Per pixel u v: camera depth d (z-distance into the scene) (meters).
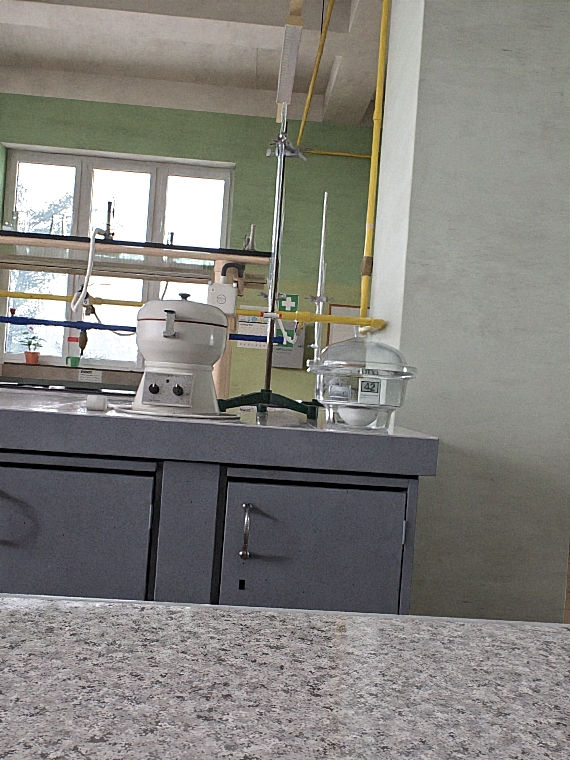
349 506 1.521
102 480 1.492
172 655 0.237
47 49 6.569
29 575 1.485
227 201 7.305
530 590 2.285
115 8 5.224
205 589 1.505
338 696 0.215
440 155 2.263
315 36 5.403
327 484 2.041
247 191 7.118
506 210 2.276
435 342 2.265
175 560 1.501
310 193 7.153
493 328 2.275
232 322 2.680
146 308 1.634
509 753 0.188
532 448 2.284
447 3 2.263
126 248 2.101
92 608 0.278
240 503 1.508
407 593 1.529
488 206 2.273
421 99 2.259
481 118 2.270
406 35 2.499
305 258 7.153
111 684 0.212
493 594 2.278
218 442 1.480
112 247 2.097
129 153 7.054
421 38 2.260
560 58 2.284
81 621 0.263
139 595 1.497
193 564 1.503
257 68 6.650
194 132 7.087
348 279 7.178
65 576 1.489
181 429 1.476
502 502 2.279
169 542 1.500
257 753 0.179
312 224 7.156
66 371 2.768
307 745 0.185
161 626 0.264
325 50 5.618
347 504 1.521
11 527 1.482
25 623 0.257
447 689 0.226
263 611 0.289
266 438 1.486
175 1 5.248
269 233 7.132
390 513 1.526
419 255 2.261
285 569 1.514
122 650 0.239
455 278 2.268
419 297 2.261
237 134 7.111
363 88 6.283
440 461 2.267
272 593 1.513
